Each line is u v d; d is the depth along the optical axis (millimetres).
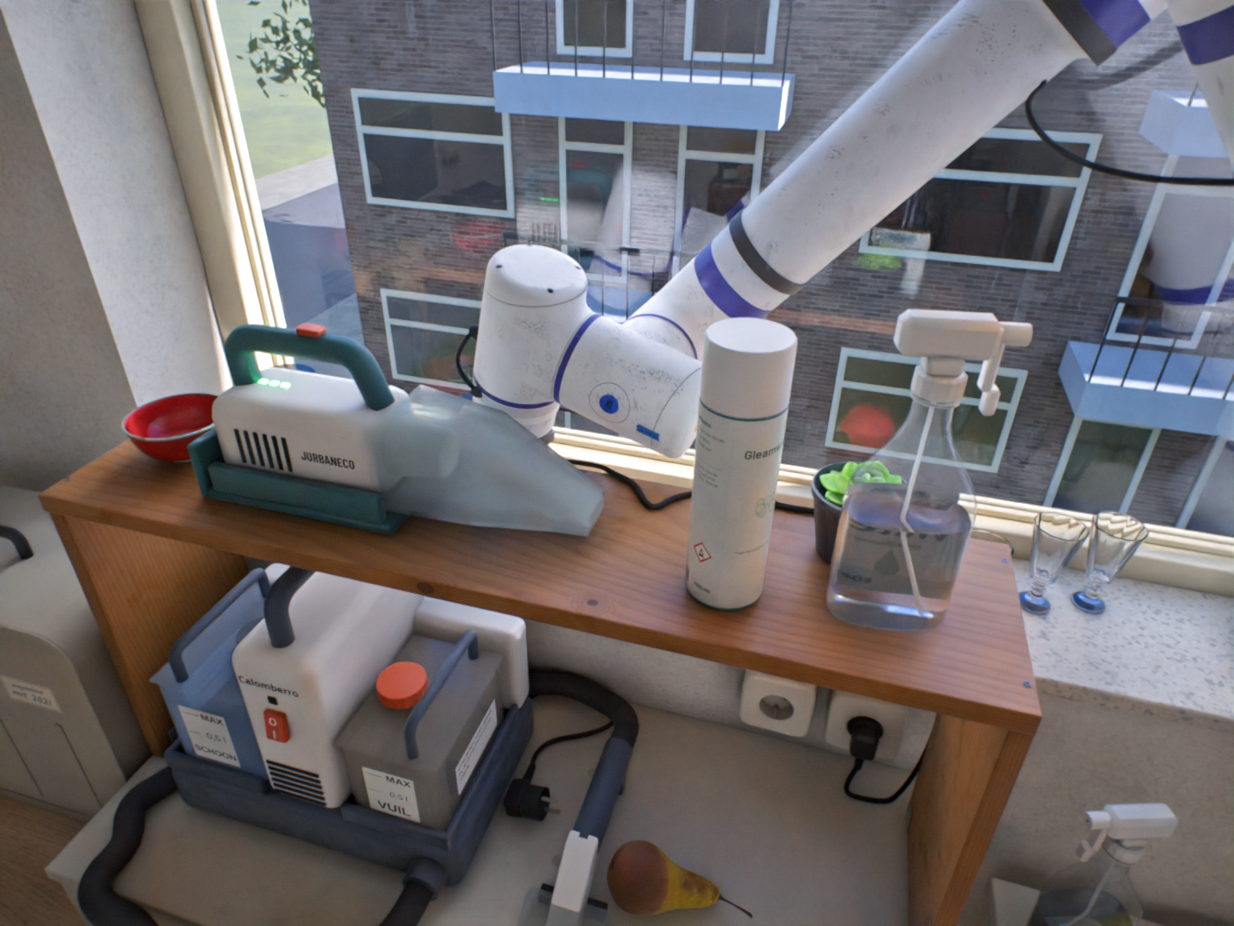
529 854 888
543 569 699
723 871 875
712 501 608
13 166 925
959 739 738
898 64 698
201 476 768
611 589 678
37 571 947
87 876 833
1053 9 599
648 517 767
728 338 559
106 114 957
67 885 883
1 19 834
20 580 933
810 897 853
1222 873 927
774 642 628
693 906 825
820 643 628
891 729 905
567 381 781
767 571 701
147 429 849
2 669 916
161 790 927
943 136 687
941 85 665
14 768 1038
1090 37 608
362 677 834
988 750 636
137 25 978
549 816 928
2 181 940
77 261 969
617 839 905
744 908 842
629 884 800
